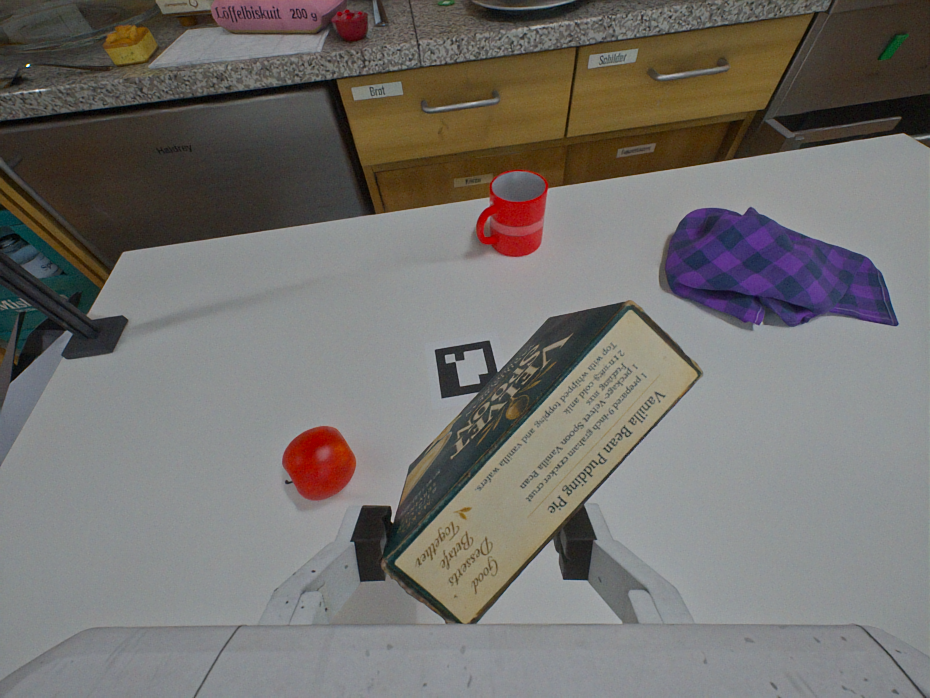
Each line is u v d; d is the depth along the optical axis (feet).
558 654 0.276
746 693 0.254
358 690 0.259
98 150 2.306
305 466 1.169
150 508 1.329
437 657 0.276
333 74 2.057
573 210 2.128
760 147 2.702
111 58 2.046
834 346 1.516
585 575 0.419
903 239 1.826
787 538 1.149
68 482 1.405
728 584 1.093
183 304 1.904
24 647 1.123
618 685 0.259
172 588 1.182
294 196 2.690
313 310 1.821
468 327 1.697
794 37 2.286
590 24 2.039
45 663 0.277
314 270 1.985
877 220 1.913
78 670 0.274
